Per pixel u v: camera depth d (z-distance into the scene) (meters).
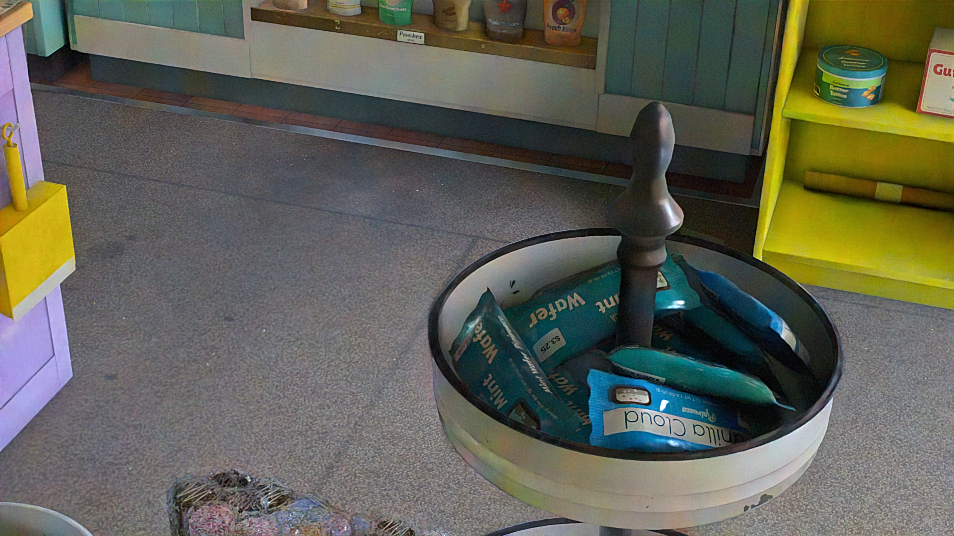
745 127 3.668
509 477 0.803
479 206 3.650
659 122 0.785
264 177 3.755
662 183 0.807
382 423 2.881
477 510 2.665
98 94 4.158
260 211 3.601
